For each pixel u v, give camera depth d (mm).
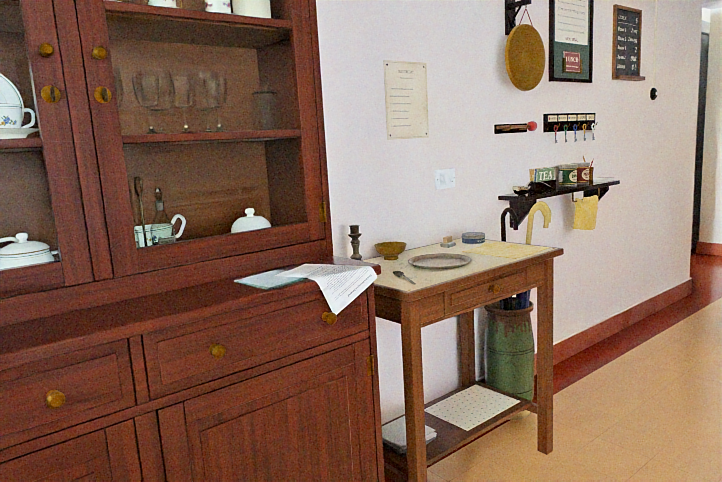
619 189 3053
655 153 3289
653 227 3374
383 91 1911
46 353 894
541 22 2445
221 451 1138
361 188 1892
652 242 3386
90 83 1057
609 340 3069
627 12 2892
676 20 3287
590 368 2720
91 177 1075
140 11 1103
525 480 1867
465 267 1690
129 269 1138
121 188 1112
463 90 2168
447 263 1747
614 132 2954
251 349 1151
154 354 1027
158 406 1042
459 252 1920
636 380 2561
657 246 3437
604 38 2793
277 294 1160
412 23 1964
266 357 1181
